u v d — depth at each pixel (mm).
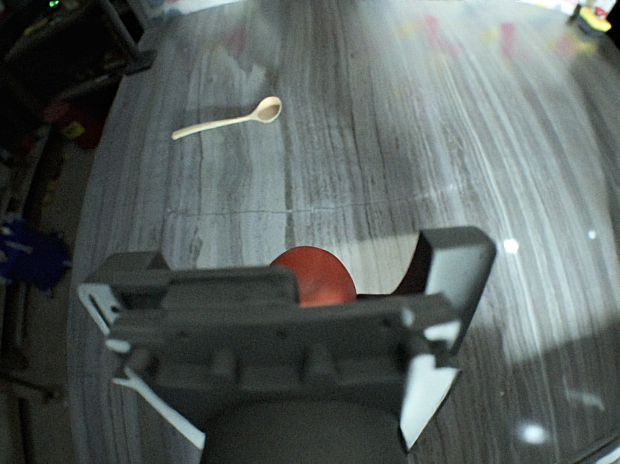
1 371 1071
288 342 52
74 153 1602
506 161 328
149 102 410
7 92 1206
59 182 1524
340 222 313
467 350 254
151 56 445
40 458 887
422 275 73
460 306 75
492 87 378
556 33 447
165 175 353
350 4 477
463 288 72
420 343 50
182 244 316
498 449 211
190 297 56
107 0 315
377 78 390
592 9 456
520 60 404
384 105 370
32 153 1376
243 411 55
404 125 355
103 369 266
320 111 371
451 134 347
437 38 426
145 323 56
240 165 348
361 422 53
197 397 54
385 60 405
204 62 434
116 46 1092
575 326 246
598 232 283
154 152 369
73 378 261
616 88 383
